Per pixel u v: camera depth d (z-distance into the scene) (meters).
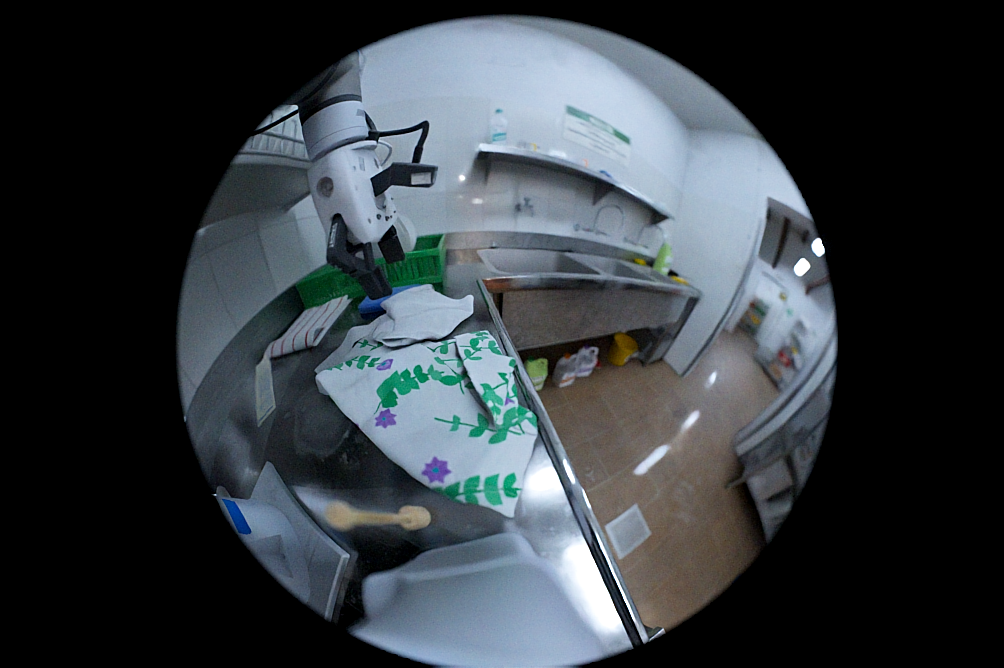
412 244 0.651
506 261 0.937
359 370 0.181
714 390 1.210
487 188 0.733
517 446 0.155
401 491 0.112
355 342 0.262
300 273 0.352
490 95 0.335
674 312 0.984
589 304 0.684
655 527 0.458
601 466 0.836
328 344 0.251
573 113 0.440
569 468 0.137
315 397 0.164
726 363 1.595
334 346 0.249
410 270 0.421
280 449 0.087
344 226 0.094
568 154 0.651
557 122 0.493
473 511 0.110
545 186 0.783
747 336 2.780
